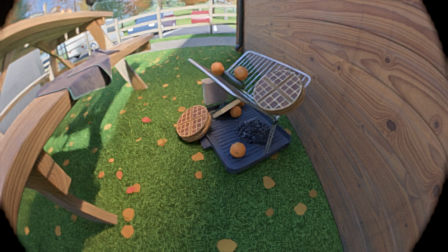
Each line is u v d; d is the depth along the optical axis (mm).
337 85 385
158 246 313
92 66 286
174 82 1225
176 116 833
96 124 786
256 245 323
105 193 433
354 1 207
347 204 295
